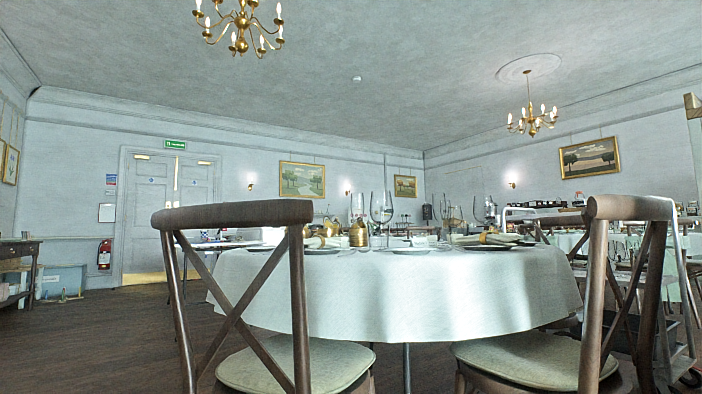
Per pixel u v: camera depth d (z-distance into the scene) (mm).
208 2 3161
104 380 1790
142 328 2791
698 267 2845
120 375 1851
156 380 1778
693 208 4432
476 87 5154
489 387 762
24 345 2404
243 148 6518
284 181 6902
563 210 1907
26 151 4741
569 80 4972
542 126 6518
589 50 4144
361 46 3958
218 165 6195
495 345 898
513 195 6990
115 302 3925
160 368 1938
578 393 627
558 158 6241
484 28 3651
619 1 3257
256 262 906
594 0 3235
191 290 4682
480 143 7748
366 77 4752
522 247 1045
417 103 5753
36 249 3614
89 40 3734
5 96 4073
